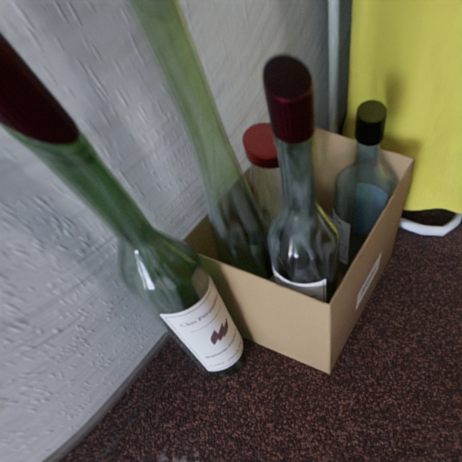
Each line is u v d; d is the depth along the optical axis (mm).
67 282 289
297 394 447
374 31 412
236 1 371
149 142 310
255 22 393
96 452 389
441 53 408
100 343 336
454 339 491
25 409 311
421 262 556
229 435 421
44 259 274
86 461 383
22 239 263
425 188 508
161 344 410
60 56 267
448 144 468
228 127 381
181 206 357
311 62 493
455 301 522
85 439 366
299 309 335
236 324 450
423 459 414
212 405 438
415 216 604
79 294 299
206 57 346
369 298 521
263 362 467
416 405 445
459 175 492
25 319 280
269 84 200
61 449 352
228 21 364
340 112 613
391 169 424
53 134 200
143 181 312
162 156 322
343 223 434
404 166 414
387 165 422
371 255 392
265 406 439
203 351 376
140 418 428
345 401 445
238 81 381
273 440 419
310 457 411
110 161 289
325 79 536
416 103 427
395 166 419
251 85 398
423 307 515
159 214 337
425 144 459
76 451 364
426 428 431
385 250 476
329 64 494
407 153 465
